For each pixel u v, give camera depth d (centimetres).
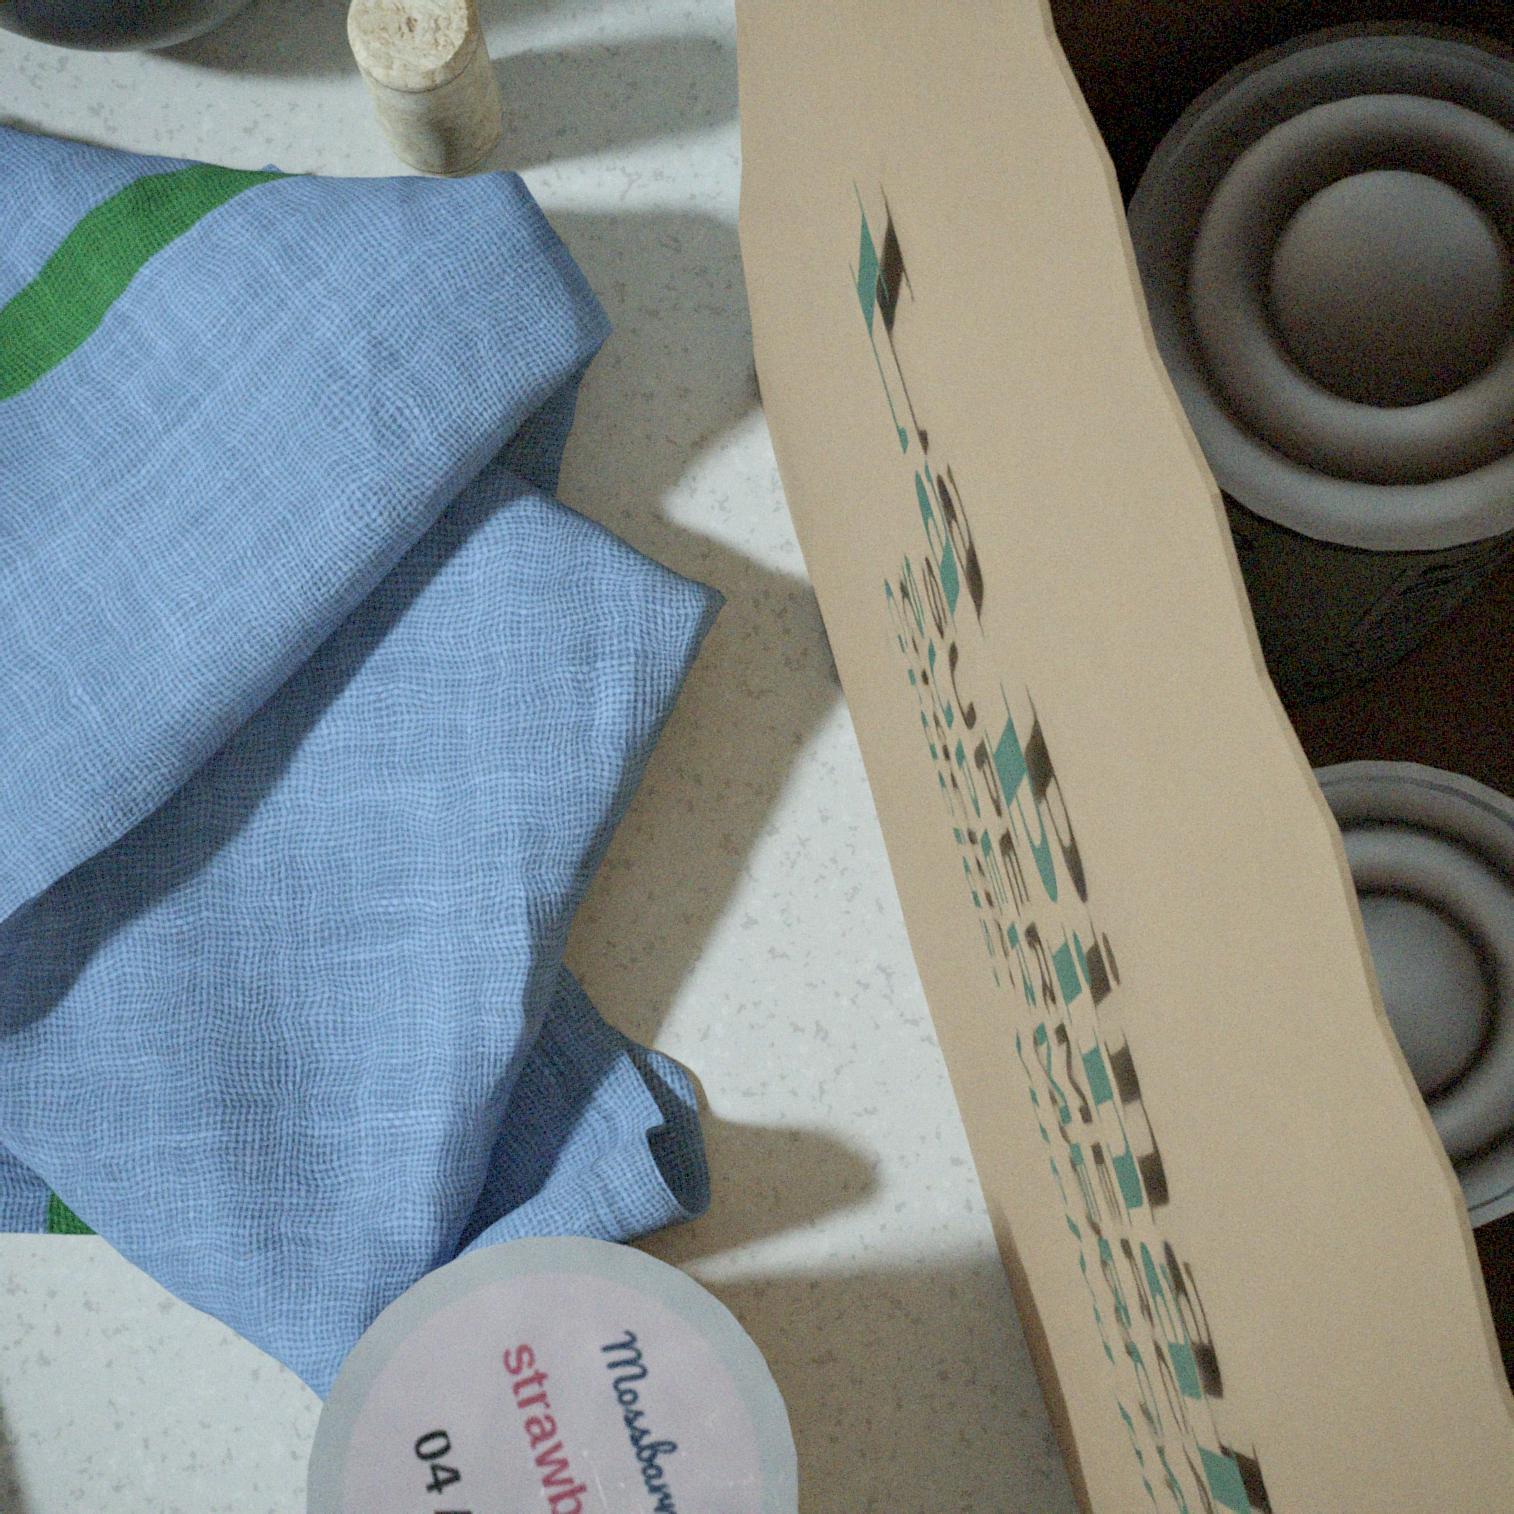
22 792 46.2
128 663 46.6
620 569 47.0
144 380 48.1
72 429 48.3
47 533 47.8
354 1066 46.8
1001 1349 46.9
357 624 47.7
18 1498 46.8
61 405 48.5
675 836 48.6
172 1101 46.3
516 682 46.8
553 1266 40.0
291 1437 46.9
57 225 48.8
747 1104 47.8
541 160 50.9
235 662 46.2
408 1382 39.8
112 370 48.5
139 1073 46.3
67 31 48.0
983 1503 46.5
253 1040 46.6
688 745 48.9
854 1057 47.9
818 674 49.1
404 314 46.4
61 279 48.9
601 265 50.5
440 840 46.5
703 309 50.3
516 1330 39.9
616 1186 44.5
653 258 50.5
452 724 46.9
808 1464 46.7
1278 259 38.5
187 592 46.8
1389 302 38.4
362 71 47.3
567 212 50.7
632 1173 44.5
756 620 49.3
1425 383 38.2
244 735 47.7
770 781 48.8
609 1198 44.5
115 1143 46.3
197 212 48.3
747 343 50.2
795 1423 46.8
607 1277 40.0
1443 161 38.7
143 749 46.0
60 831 45.7
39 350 49.0
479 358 46.4
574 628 46.7
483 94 48.6
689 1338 39.8
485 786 46.3
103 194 48.7
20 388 48.8
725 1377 39.7
